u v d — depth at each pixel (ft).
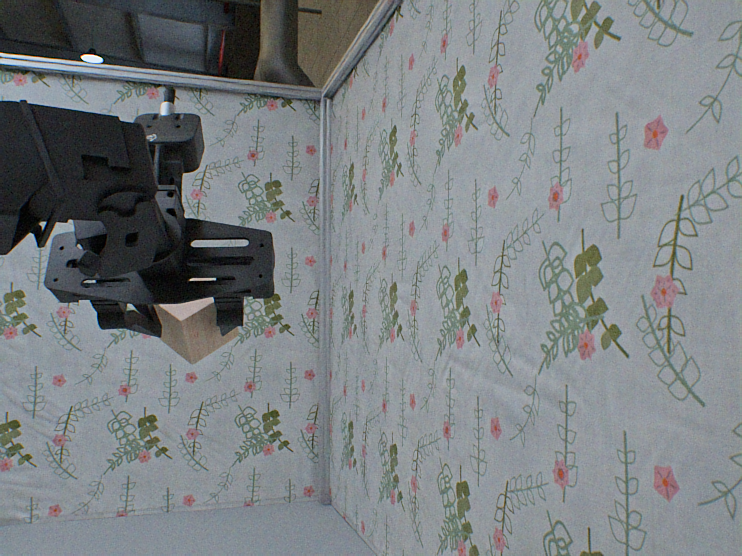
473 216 2.298
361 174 3.672
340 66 3.966
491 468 2.133
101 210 1.098
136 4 39.986
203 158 4.200
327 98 4.421
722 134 1.263
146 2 40.151
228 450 4.130
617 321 1.548
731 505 1.225
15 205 0.942
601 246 1.611
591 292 1.646
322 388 4.270
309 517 3.903
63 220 1.112
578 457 1.684
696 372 1.313
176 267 1.410
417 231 2.818
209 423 4.106
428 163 2.713
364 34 3.443
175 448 4.037
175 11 40.580
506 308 2.059
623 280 1.530
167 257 1.336
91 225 1.229
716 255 1.271
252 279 1.446
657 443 1.413
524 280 1.958
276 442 4.223
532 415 1.900
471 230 2.311
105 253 1.202
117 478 3.928
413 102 2.897
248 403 4.186
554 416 1.792
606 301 1.588
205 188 4.192
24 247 3.857
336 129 4.258
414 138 2.876
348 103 3.978
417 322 2.797
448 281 2.493
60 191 0.971
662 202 1.414
